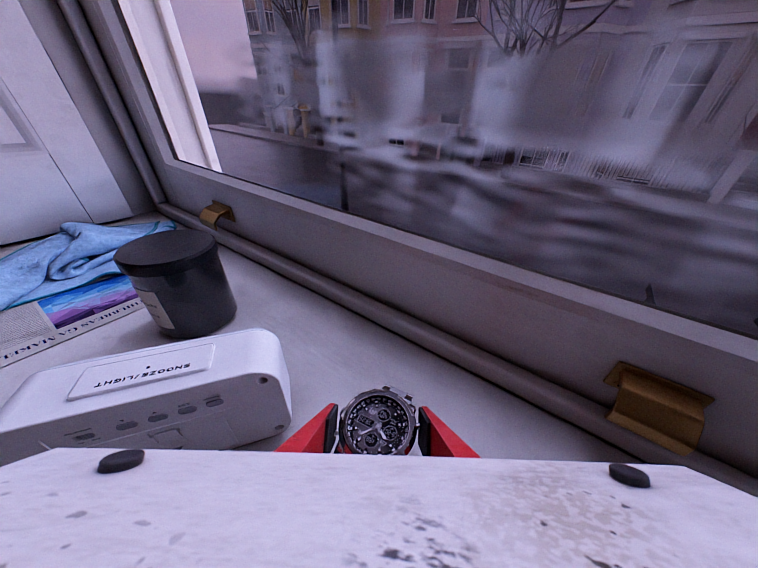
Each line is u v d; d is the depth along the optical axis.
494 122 0.184
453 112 0.195
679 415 0.170
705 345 0.165
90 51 0.391
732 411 0.170
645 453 0.195
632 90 0.143
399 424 0.160
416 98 0.204
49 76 0.375
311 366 0.252
